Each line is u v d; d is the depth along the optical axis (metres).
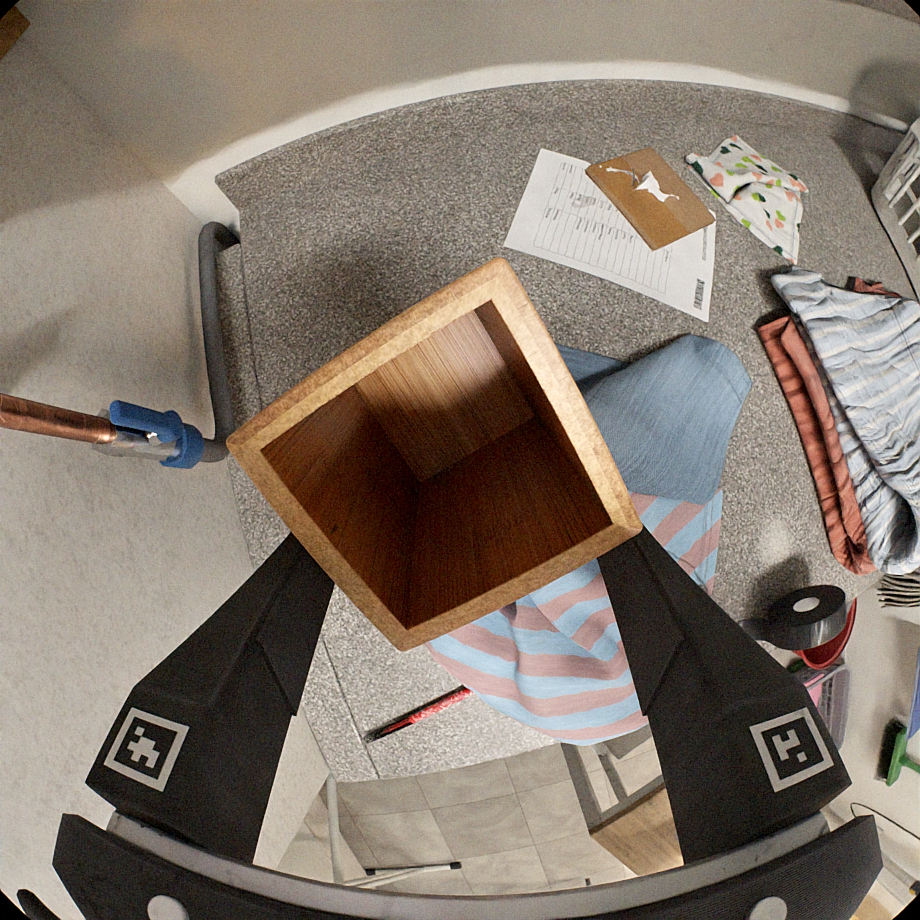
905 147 0.253
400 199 0.400
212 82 0.236
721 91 0.343
